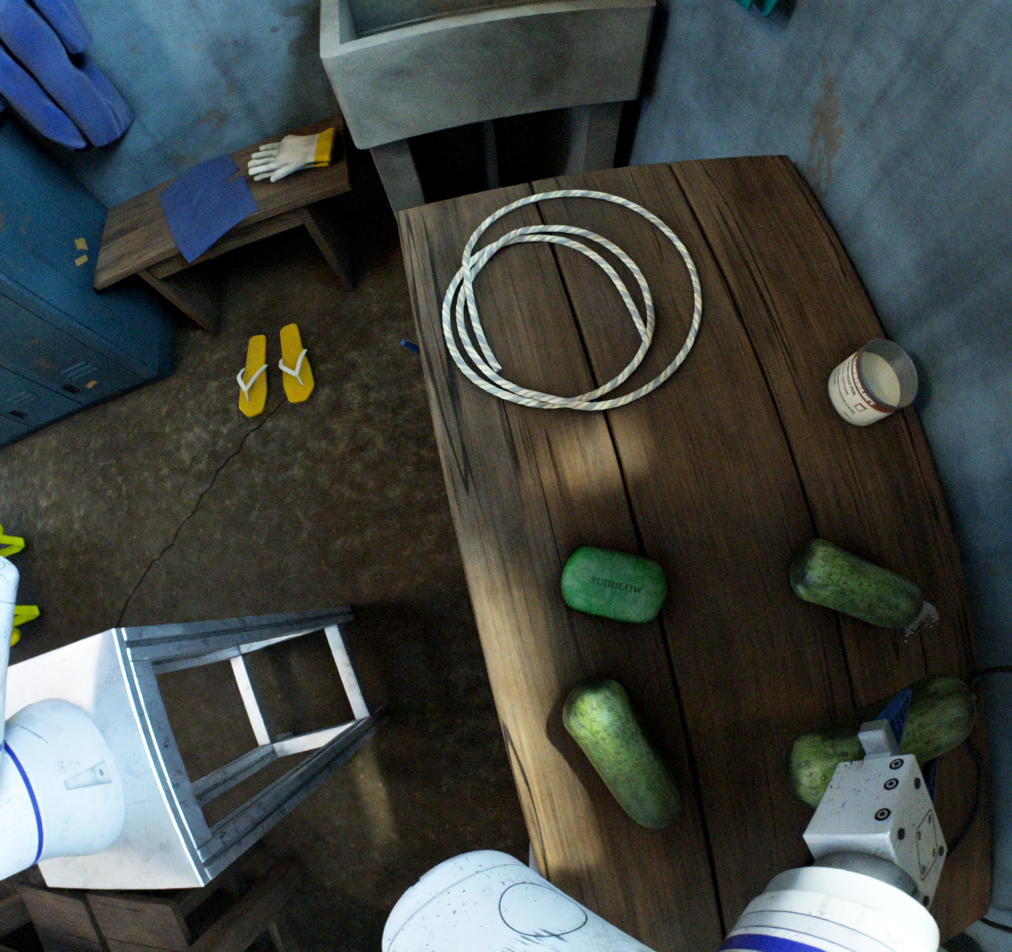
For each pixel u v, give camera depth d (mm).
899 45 301
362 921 1034
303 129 1069
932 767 232
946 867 325
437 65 690
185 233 1009
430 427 1335
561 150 1190
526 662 405
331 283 1453
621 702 353
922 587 399
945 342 394
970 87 253
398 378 1370
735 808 365
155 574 1272
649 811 327
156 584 1265
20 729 342
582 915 182
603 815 371
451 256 493
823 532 417
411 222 506
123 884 372
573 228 487
